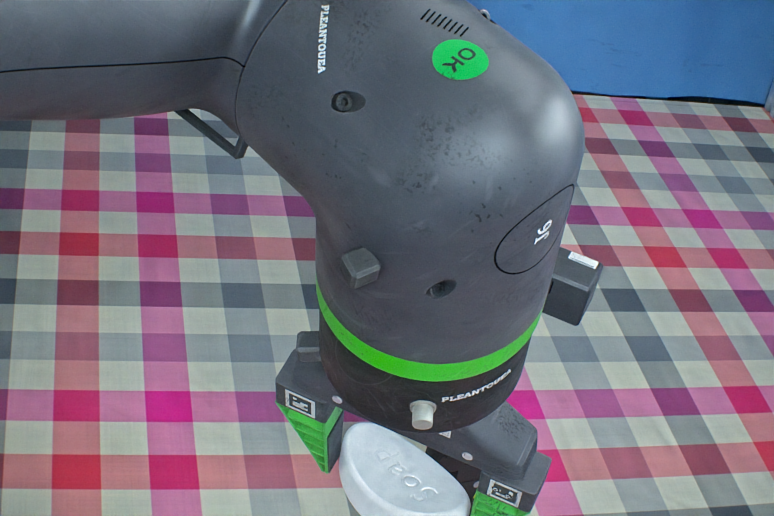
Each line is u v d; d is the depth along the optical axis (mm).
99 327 1168
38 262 1233
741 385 1248
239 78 501
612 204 1497
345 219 488
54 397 1081
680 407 1205
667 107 1738
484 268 484
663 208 1509
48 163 1380
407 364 539
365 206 474
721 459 1151
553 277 668
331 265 523
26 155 1387
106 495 998
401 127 459
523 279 505
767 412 1218
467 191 453
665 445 1156
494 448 637
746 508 1101
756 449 1170
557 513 1063
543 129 456
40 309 1174
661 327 1309
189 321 1197
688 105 1755
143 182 1379
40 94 449
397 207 465
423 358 533
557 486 1091
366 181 468
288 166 502
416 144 455
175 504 1004
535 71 470
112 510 986
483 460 647
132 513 988
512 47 480
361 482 733
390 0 483
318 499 1035
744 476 1136
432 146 453
